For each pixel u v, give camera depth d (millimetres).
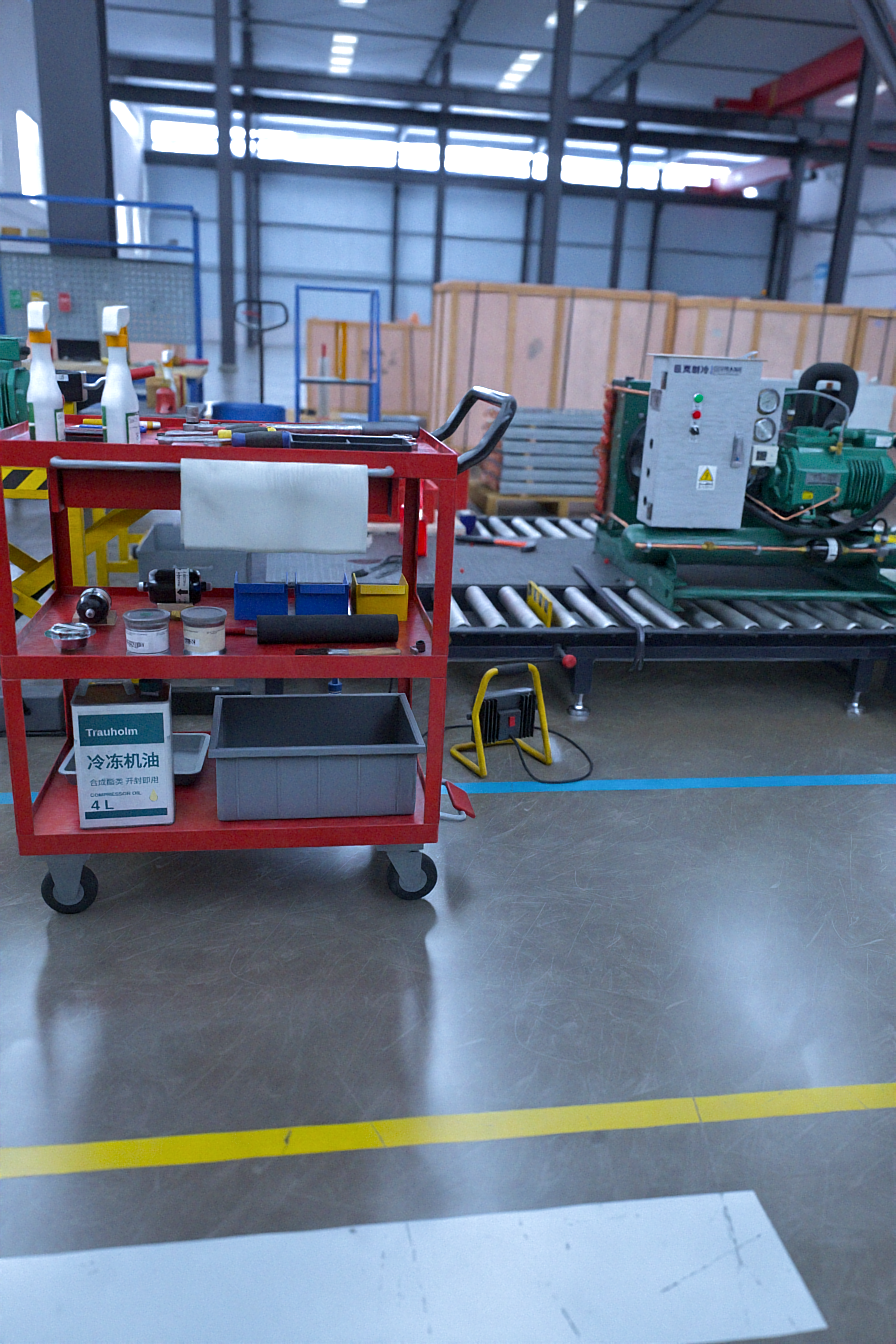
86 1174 1321
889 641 3156
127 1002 1656
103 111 6127
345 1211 1285
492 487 6369
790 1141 1437
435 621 1769
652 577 3358
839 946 1916
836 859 2245
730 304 8000
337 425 2045
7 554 1621
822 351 8260
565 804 2443
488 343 8364
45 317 1579
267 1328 1130
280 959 1789
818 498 3271
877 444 3296
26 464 1582
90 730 1792
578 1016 1679
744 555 3357
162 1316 1137
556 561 3816
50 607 2030
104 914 1896
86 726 1788
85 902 1883
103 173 5916
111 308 1566
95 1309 1141
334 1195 1308
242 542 1608
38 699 2650
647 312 8482
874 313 8202
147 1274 1186
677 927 1951
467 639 2938
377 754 1914
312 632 1867
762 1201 1333
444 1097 1486
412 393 12054
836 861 2236
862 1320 1176
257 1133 1401
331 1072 1524
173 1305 1151
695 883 2114
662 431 3187
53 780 2039
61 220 5961
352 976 1752
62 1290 1161
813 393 3251
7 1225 1241
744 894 2081
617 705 3127
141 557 3403
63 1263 1195
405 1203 1302
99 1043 1559
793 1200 1337
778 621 3140
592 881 2101
